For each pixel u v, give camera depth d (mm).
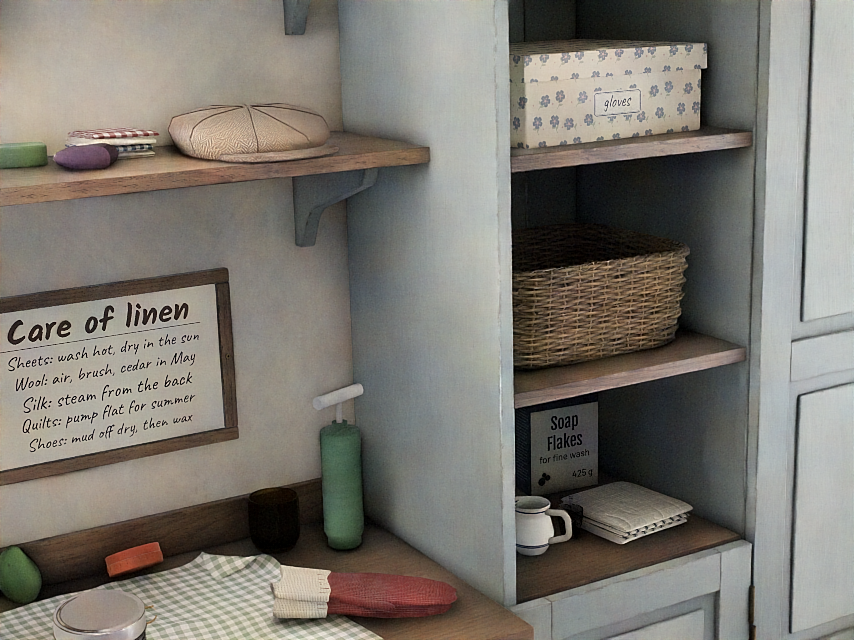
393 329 2118
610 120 1953
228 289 2124
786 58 1990
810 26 2014
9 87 1919
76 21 1948
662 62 1979
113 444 2086
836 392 2181
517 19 2280
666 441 2296
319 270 2215
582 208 2402
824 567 2246
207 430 2159
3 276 1965
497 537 1941
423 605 1902
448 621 1906
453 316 1957
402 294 2077
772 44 1971
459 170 1887
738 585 2148
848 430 2212
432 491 2085
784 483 2156
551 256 2296
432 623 1902
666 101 2004
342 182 2011
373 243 2133
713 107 2084
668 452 2295
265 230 2154
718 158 2090
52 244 1991
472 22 1807
